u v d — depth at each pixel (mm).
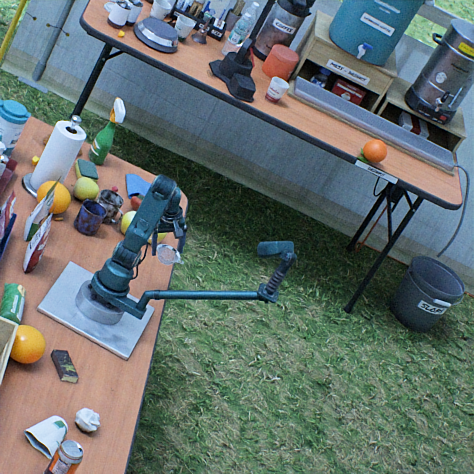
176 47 5721
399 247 6834
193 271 5877
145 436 4846
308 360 5723
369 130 5941
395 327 6278
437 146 6091
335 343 5915
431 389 5983
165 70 5602
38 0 6404
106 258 4237
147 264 4315
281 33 6009
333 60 5968
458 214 6709
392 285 6593
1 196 4251
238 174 6732
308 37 6084
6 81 6458
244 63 5749
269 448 5092
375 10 5801
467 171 6060
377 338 6125
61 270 4075
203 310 5667
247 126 6603
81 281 4050
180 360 5284
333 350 5876
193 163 6674
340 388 5662
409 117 6172
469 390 6116
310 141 5687
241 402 5267
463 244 6788
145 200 3800
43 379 3632
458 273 6870
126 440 3585
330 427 5405
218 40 6040
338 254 6598
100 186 4572
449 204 5762
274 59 5943
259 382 5414
